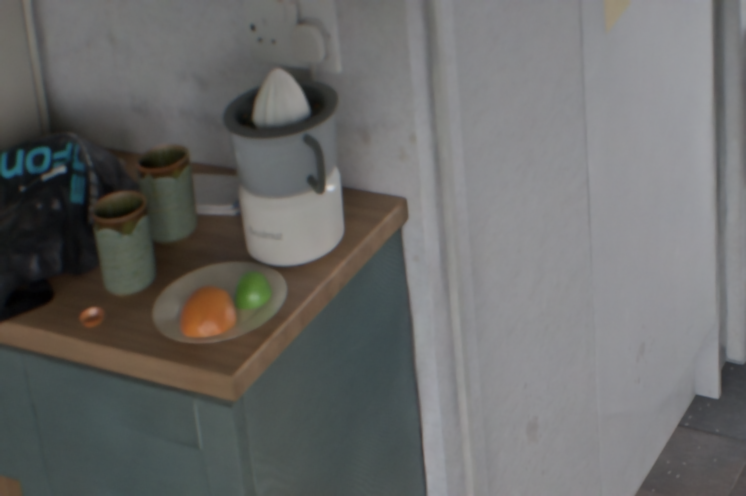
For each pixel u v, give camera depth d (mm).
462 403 2427
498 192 2487
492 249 2497
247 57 2260
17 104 2352
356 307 2173
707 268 3419
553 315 2740
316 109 2109
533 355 2691
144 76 2353
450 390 2402
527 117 2539
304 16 2180
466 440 2453
